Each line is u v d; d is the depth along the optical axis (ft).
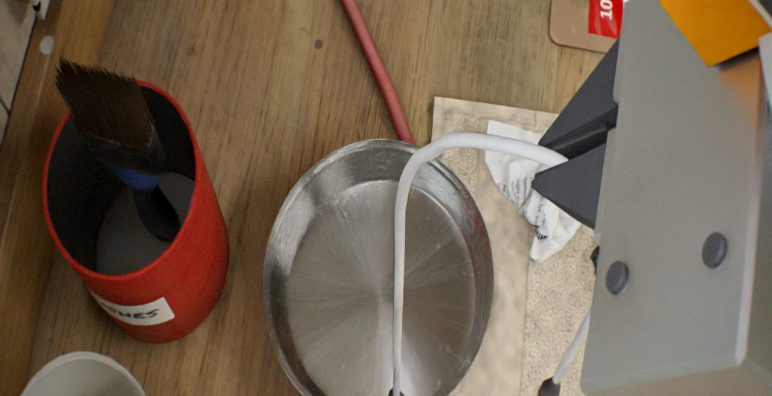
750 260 0.640
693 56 0.751
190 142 2.083
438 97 2.395
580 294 2.260
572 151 0.975
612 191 0.785
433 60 2.437
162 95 1.991
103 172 2.219
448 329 2.194
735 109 0.693
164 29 2.469
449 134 1.020
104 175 2.230
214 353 2.246
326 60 2.440
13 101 2.115
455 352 2.179
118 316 2.102
